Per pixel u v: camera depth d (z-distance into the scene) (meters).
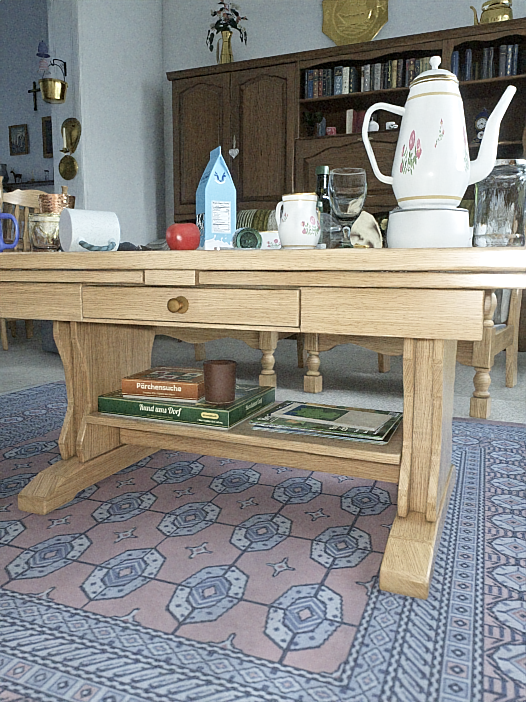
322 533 1.149
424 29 4.295
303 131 4.500
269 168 4.491
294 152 4.405
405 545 0.978
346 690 0.719
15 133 5.930
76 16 4.141
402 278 0.815
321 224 1.476
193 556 1.054
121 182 4.729
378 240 1.348
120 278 1.005
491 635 0.829
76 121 4.247
